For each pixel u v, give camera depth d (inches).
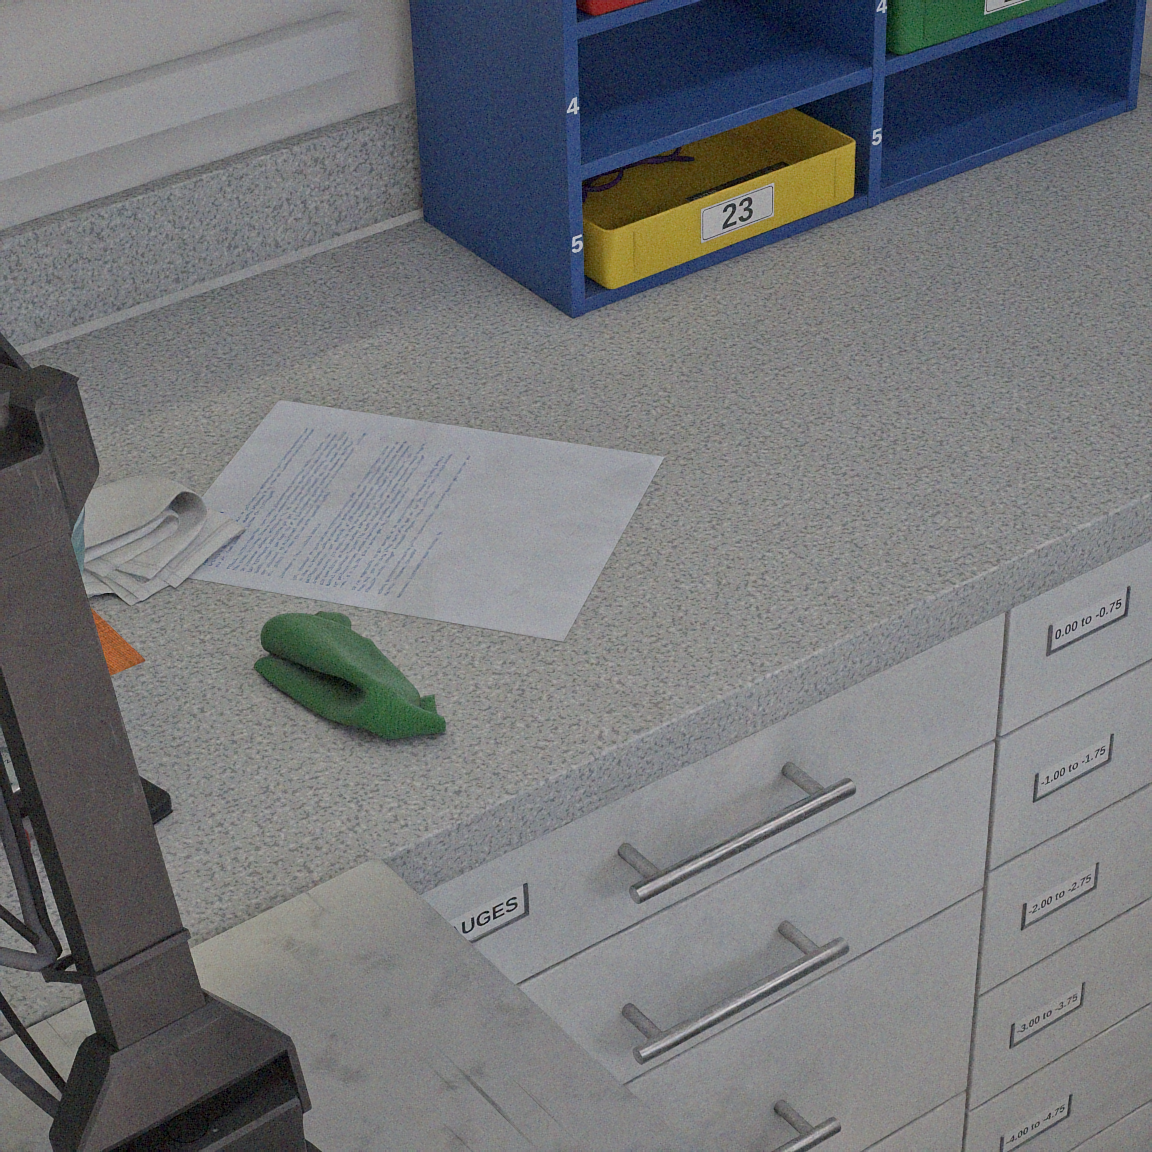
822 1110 73.94
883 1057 74.54
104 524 66.47
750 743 64.39
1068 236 79.13
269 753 59.80
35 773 38.85
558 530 66.86
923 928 72.70
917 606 63.87
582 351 74.26
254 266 78.60
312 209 78.92
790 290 76.83
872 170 80.22
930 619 64.40
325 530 67.15
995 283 76.86
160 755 59.85
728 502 67.74
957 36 79.82
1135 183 81.90
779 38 80.10
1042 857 74.65
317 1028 51.60
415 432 70.91
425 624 63.73
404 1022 51.67
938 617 64.55
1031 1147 82.08
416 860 57.44
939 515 66.99
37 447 38.02
